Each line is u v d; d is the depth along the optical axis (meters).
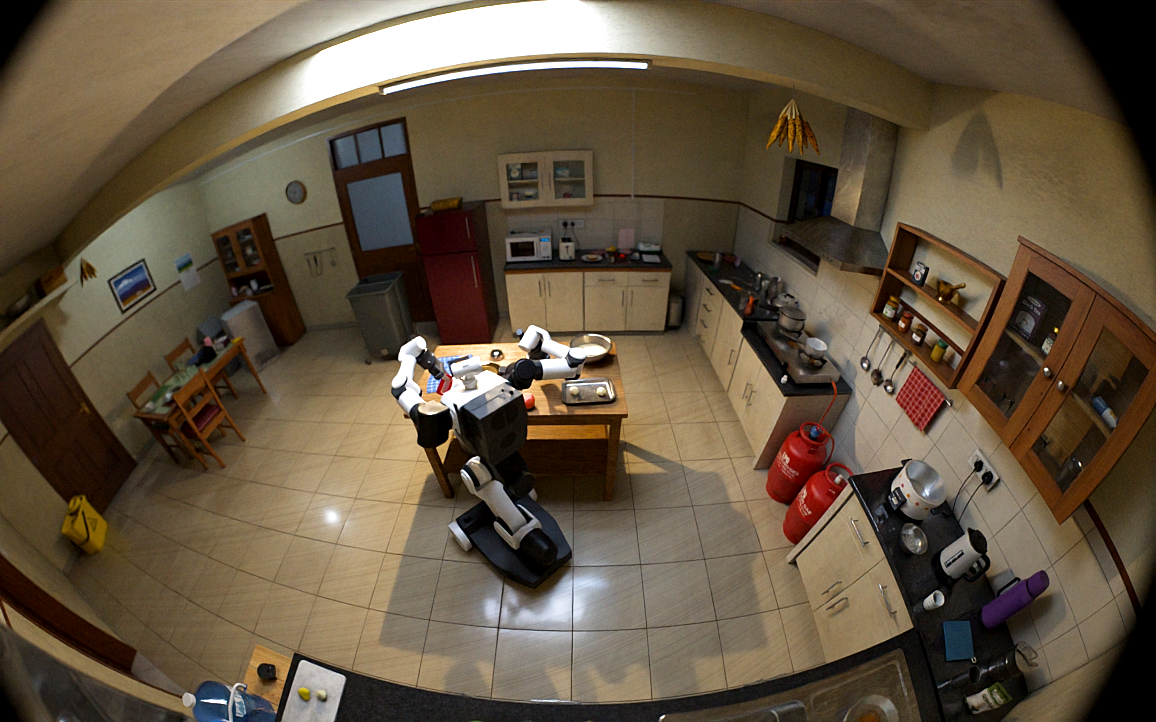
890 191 1.369
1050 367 0.449
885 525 1.093
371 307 3.387
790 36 0.872
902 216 1.326
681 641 1.565
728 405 3.028
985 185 0.717
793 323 2.221
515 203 3.357
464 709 0.783
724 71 1.138
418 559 2.040
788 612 1.572
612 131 3.098
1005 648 0.433
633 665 1.492
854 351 1.923
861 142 1.295
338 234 3.798
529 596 1.852
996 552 0.699
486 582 1.926
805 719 0.627
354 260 4.013
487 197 3.578
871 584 1.082
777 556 1.874
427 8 0.901
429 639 1.630
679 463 2.567
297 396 3.438
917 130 1.013
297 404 3.326
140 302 2.573
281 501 2.345
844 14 0.596
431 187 3.499
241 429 3.022
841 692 0.653
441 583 1.915
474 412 1.277
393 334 3.606
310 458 2.723
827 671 0.725
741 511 2.180
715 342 3.263
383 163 3.301
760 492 2.279
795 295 2.622
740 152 3.085
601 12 0.934
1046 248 0.480
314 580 1.855
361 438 2.914
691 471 2.498
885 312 1.465
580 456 2.382
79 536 1.346
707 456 2.595
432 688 1.404
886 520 1.110
